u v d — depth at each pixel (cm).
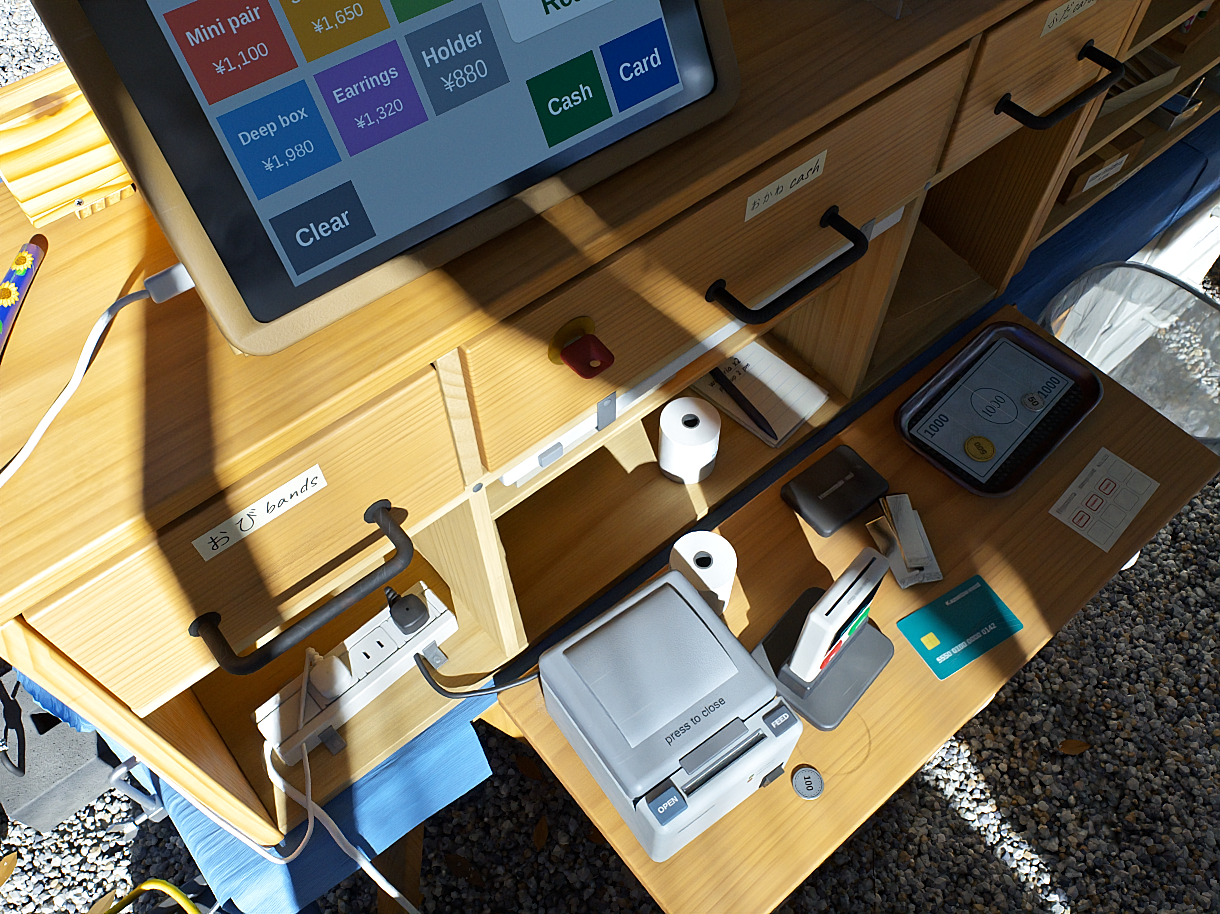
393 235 43.9
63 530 38.8
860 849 135.6
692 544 74.2
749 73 54.3
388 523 48.8
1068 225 103.4
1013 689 148.9
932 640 76.0
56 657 41.4
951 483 83.8
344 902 132.3
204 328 44.4
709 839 68.1
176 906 95.6
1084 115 79.7
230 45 38.1
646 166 50.2
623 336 54.3
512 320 46.9
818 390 89.0
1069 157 86.6
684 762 60.8
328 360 43.4
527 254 46.8
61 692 43.1
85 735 134.9
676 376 74.7
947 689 73.9
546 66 45.3
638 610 65.9
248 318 41.4
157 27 36.7
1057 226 98.4
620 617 65.8
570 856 135.9
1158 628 153.9
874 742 71.8
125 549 40.3
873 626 75.4
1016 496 83.1
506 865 135.7
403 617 73.4
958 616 77.1
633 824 65.3
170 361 43.4
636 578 81.3
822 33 56.3
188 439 41.1
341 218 42.4
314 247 42.2
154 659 45.7
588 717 62.4
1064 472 84.3
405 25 41.4
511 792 140.2
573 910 132.1
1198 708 146.2
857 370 85.8
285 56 39.3
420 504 52.0
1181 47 96.5
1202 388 102.9
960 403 87.5
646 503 83.5
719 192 51.7
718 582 72.5
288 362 43.3
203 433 41.3
